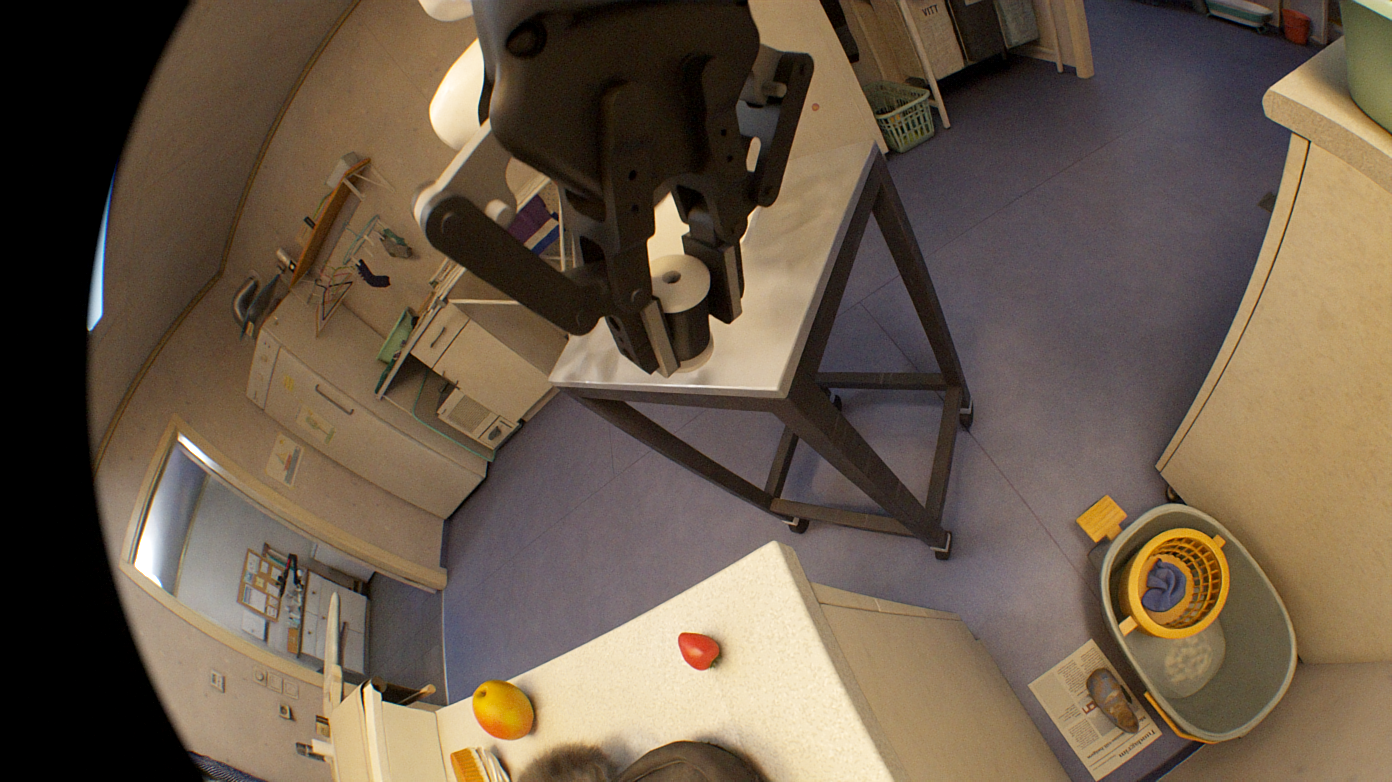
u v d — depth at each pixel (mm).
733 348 396
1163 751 496
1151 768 486
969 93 2132
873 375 1066
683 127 102
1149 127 1432
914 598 930
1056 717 650
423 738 244
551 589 1391
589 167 85
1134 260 1149
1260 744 291
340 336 1313
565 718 244
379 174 1176
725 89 96
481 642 1394
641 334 136
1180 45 1735
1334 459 272
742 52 101
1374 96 95
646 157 91
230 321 685
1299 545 366
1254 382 377
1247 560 471
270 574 1279
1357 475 237
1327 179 168
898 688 268
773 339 380
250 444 740
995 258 1382
